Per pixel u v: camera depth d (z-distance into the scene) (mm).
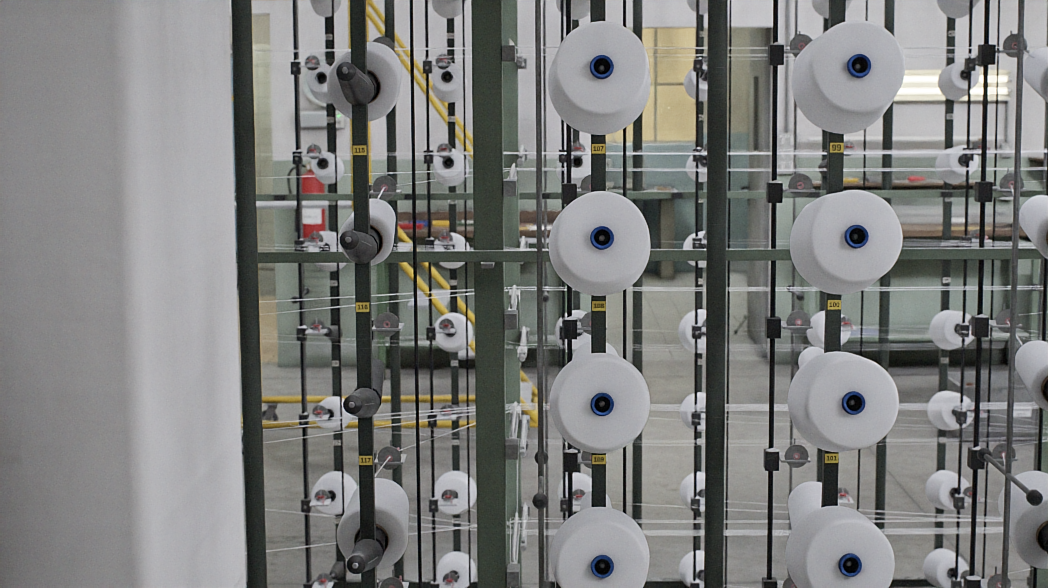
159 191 1384
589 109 2587
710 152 2798
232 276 1700
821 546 2686
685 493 5349
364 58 2784
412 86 3150
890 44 2585
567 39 2592
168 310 1414
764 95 10496
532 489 7275
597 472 2868
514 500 5008
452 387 5493
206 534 1563
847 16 10167
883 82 2583
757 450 8015
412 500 7095
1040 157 10097
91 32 1290
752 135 11355
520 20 10193
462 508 5337
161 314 1389
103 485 1334
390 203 5416
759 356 10776
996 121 5020
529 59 10222
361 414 2741
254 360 2849
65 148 1301
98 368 1323
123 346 1320
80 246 1311
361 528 2885
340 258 3252
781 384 9768
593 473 2868
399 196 5012
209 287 1585
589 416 2655
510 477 4999
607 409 2677
